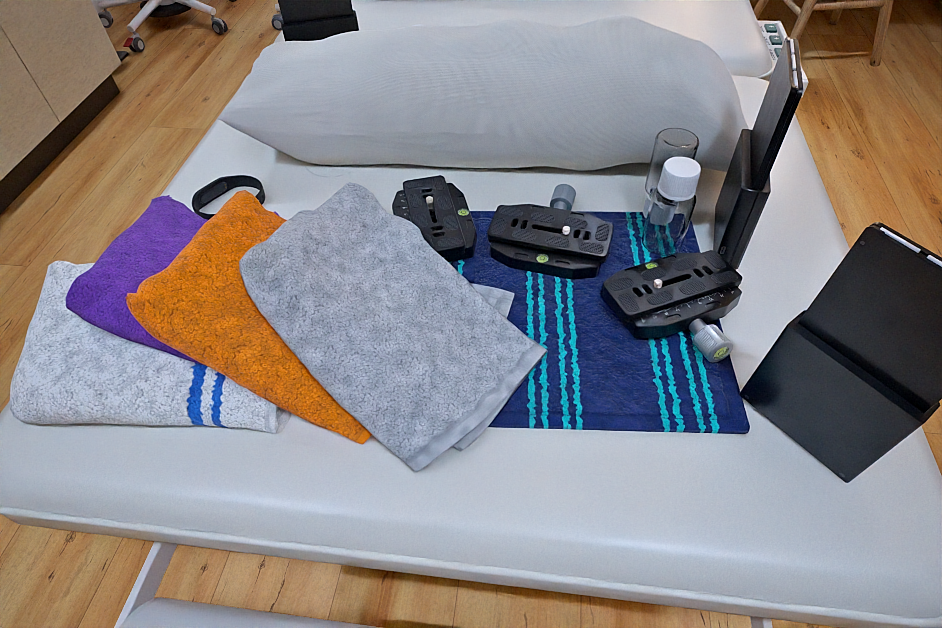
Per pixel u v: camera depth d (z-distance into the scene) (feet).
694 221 1.857
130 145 5.924
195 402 1.402
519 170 2.058
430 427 1.336
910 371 1.073
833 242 1.791
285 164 2.131
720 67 1.817
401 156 2.002
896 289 1.019
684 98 1.726
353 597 3.102
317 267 1.373
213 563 3.240
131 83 6.742
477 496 1.311
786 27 7.059
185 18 7.825
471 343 1.471
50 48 5.436
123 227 5.107
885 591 1.180
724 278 1.566
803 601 1.211
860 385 1.141
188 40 7.400
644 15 2.807
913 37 6.790
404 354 1.375
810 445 1.320
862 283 1.063
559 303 1.637
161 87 6.658
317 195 2.008
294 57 1.907
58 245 4.985
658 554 1.233
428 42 1.817
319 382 1.344
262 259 1.302
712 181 1.983
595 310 1.616
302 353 1.328
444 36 1.832
